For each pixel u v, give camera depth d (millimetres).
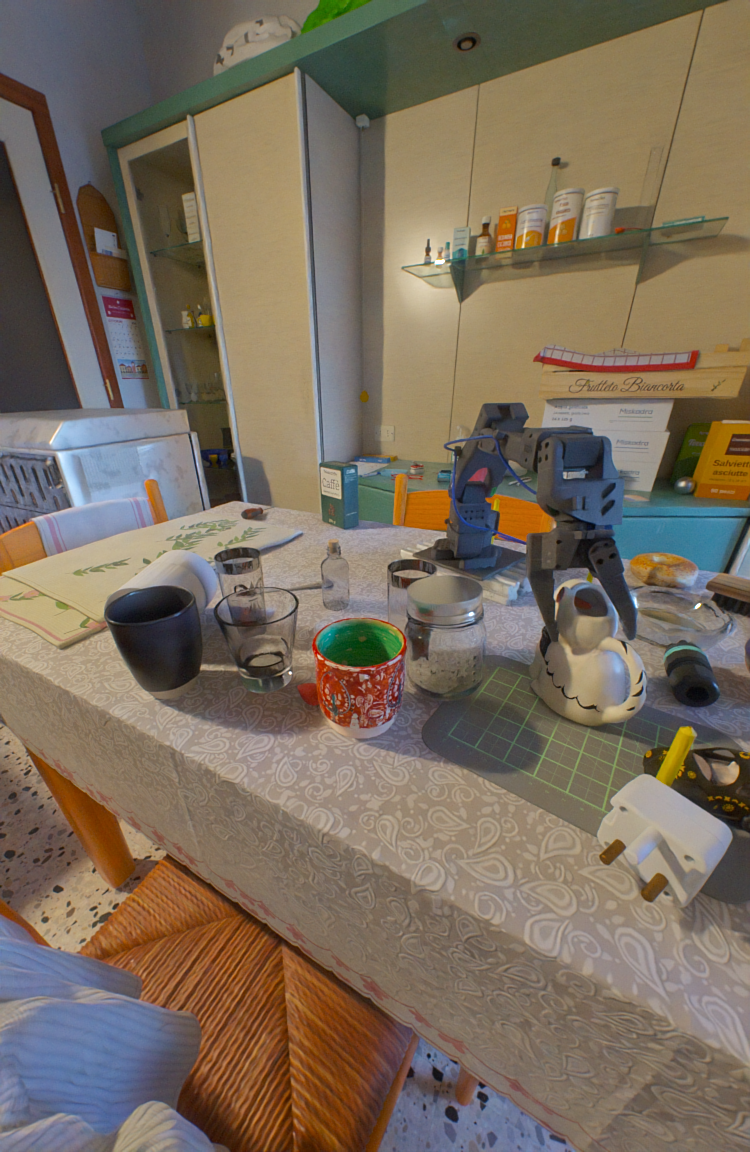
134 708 420
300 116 1458
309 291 1691
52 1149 152
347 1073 413
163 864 602
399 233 1817
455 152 1616
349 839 296
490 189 1610
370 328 2041
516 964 252
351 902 326
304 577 702
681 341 1526
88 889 988
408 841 294
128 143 1832
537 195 1553
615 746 366
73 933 909
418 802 322
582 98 1400
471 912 255
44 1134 152
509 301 1727
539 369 1773
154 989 470
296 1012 450
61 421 1372
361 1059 421
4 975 204
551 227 1470
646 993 219
